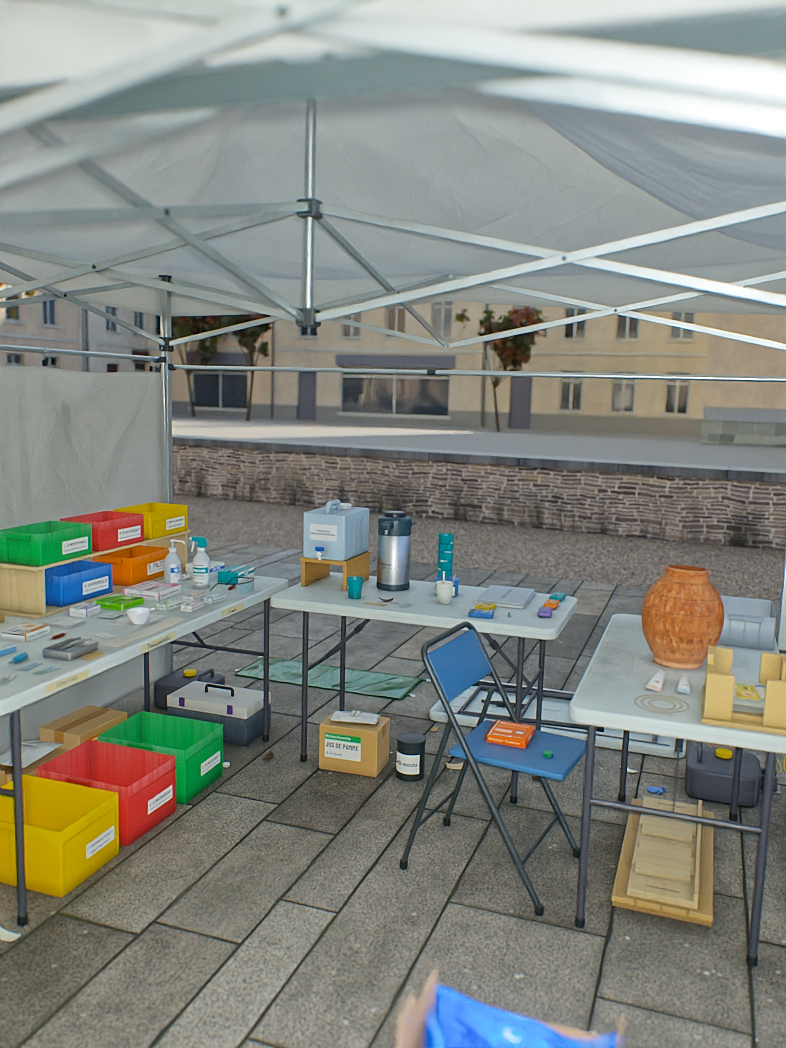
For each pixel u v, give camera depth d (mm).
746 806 3577
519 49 811
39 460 3755
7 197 2824
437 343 4010
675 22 784
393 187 3252
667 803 3406
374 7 882
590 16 817
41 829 2810
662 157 2233
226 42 888
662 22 787
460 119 2902
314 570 4068
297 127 3078
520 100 2837
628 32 801
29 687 2569
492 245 2411
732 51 792
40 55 1018
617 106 876
